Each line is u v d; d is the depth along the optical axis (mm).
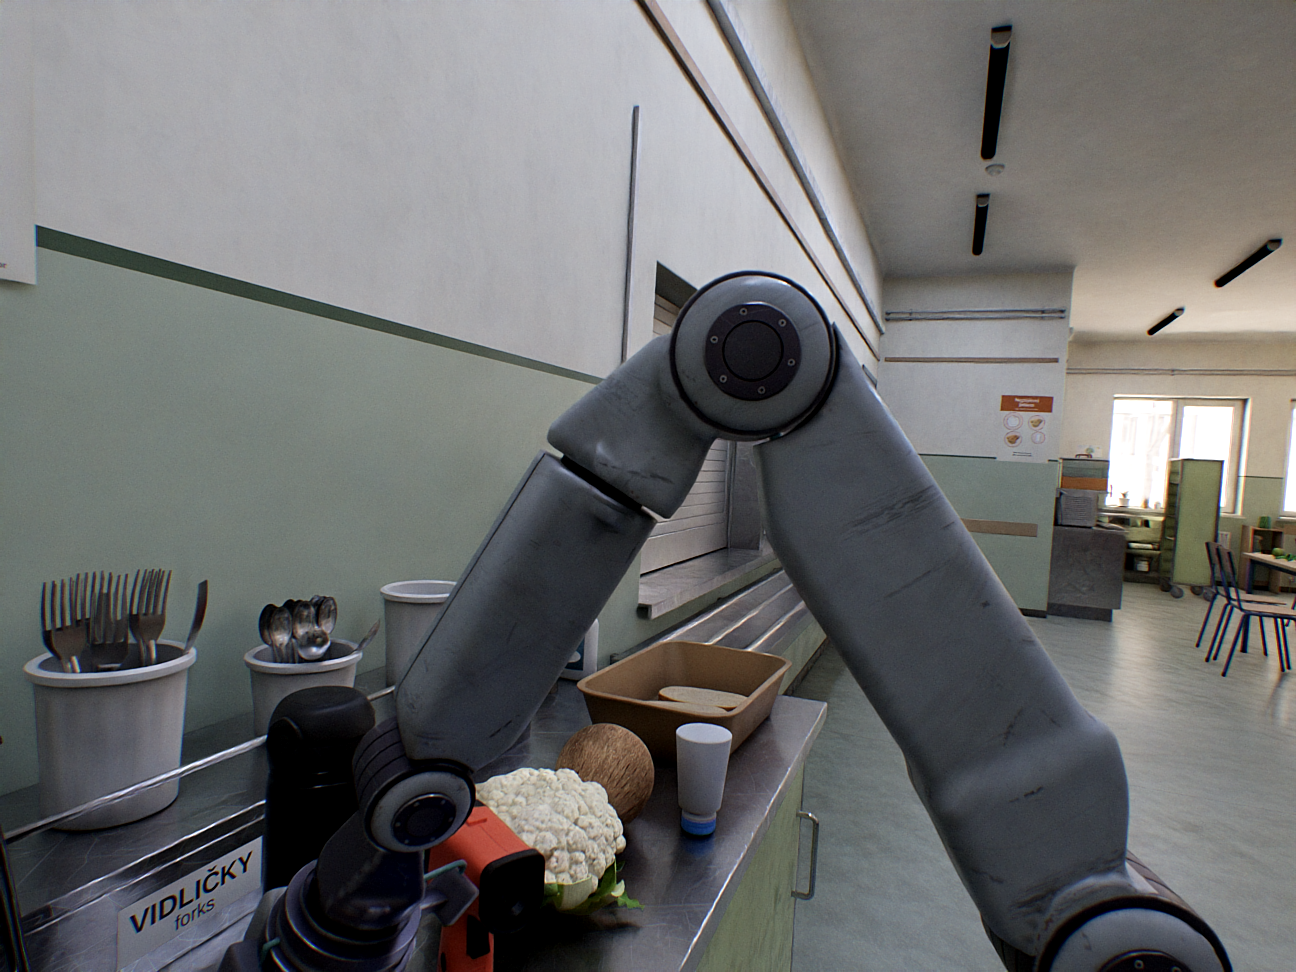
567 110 1439
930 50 3312
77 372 672
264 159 833
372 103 976
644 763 806
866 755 3270
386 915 335
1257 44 3135
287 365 881
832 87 3682
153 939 563
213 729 798
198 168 763
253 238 827
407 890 343
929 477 306
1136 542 9831
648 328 1882
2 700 635
